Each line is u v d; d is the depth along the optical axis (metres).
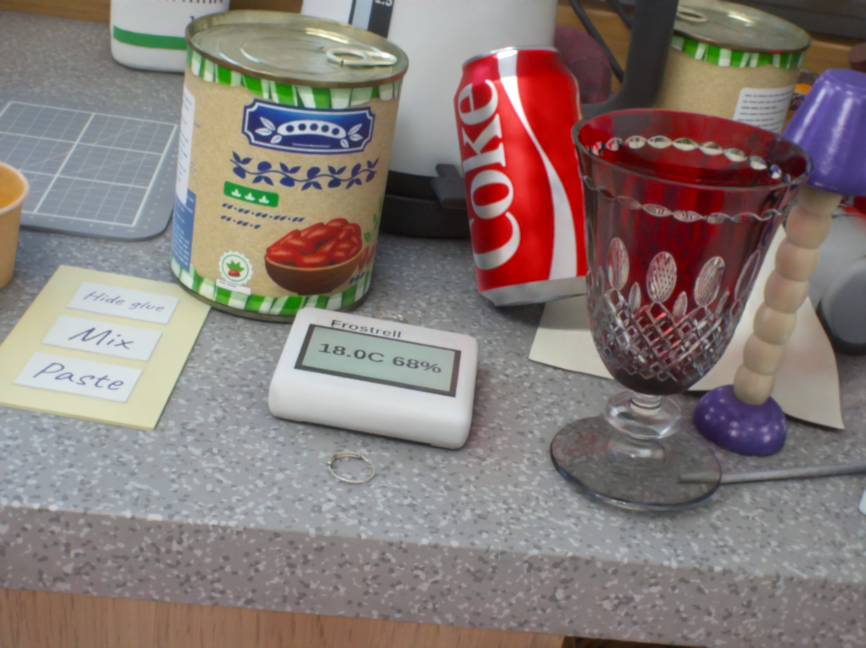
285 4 0.964
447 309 0.651
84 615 0.546
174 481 0.494
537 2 0.702
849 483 0.567
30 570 0.483
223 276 0.603
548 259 0.616
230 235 0.592
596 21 0.983
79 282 0.614
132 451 0.507
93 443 0.507
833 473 0.568
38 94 0.819
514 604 0.503
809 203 0.531
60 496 0.476
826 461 0.581
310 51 0.610
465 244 0.722
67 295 0.601
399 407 0.532
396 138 0.704
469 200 0.640
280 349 0.592
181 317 0.600
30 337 0.565
